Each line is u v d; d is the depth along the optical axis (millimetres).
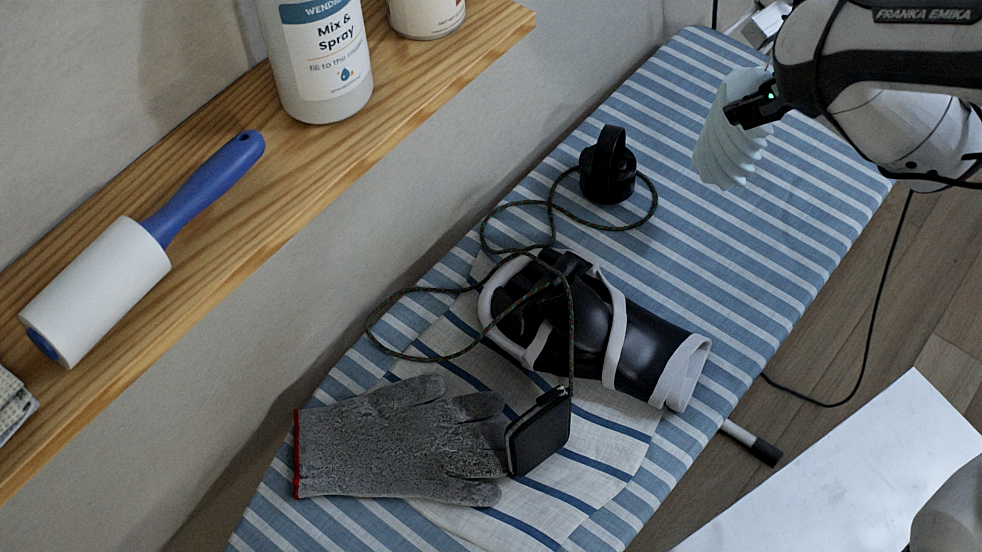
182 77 769
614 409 1071
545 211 1232
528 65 1205
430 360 1110
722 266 1174
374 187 1076
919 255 2243
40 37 638
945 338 2110
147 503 1028
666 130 1303
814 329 2140
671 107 1327
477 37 834
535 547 984
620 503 1009
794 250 1183
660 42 1489
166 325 678
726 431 1993
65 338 628
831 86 655
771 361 2100
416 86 802
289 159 762
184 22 740
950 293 2178
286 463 1049
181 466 1047
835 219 1208
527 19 846
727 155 1025
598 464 1034
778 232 1200
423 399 1076
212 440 1071
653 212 1219
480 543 989
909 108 665
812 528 998
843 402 1966
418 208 1174
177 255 713
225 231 724
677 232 1205
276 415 1155
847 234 1194
